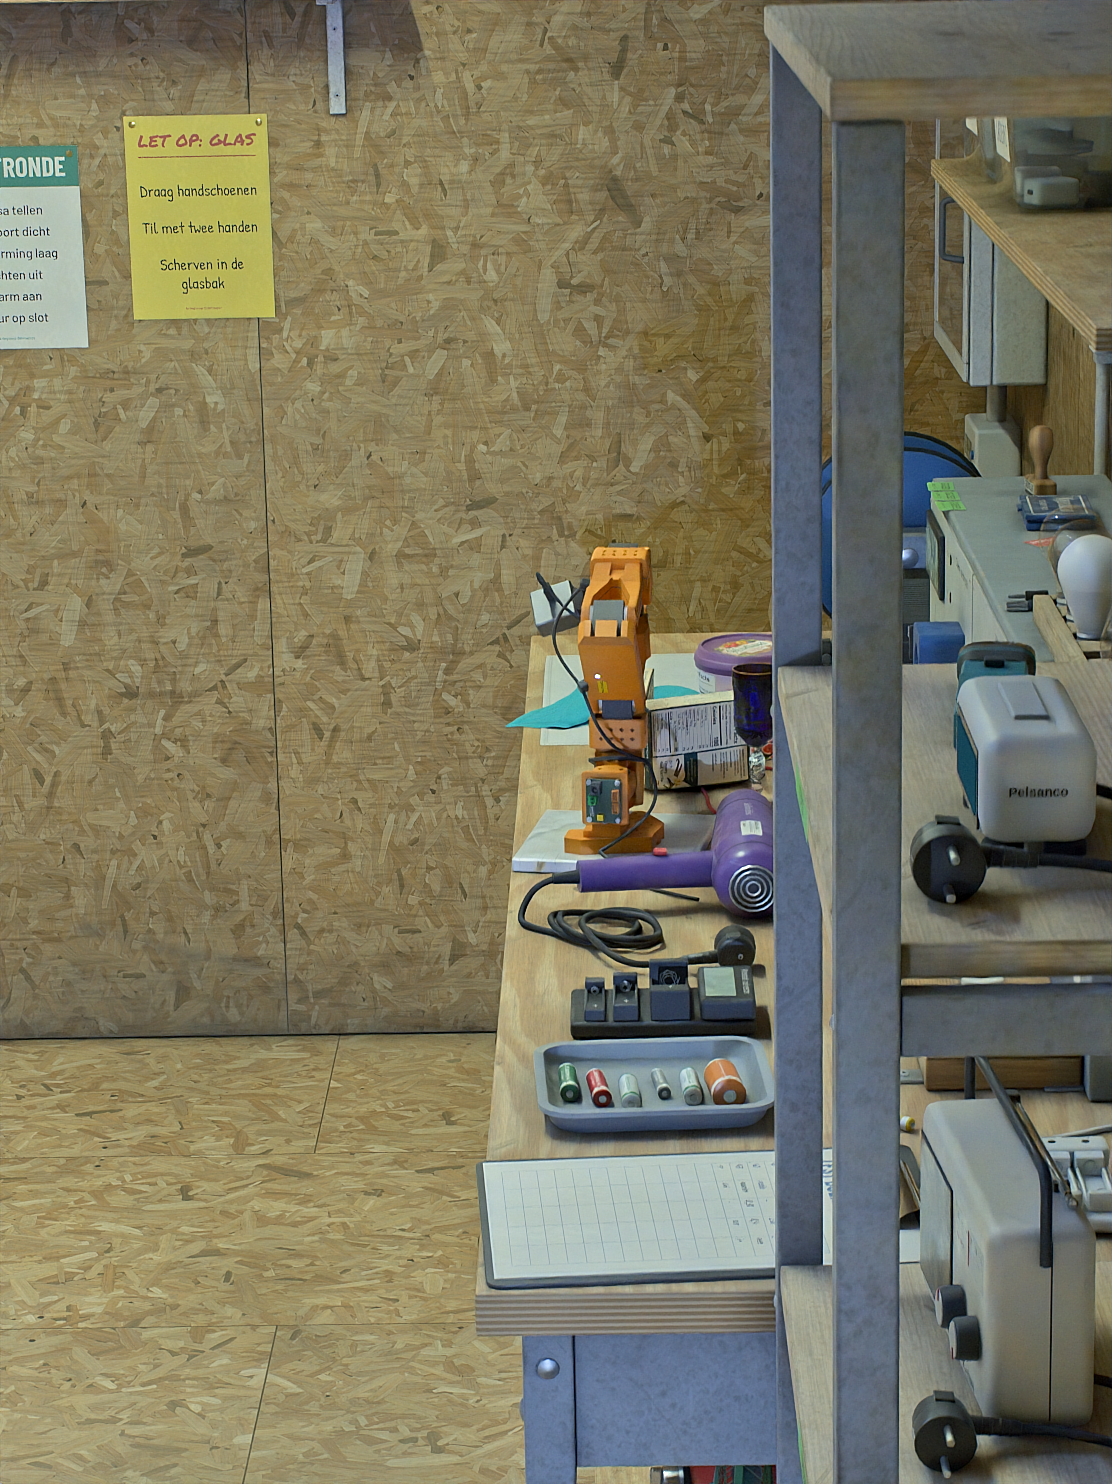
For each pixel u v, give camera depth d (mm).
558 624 3374
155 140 5128
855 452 1542
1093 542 2966
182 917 5434
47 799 5389
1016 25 1844
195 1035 5495
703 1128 2618
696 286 5171
